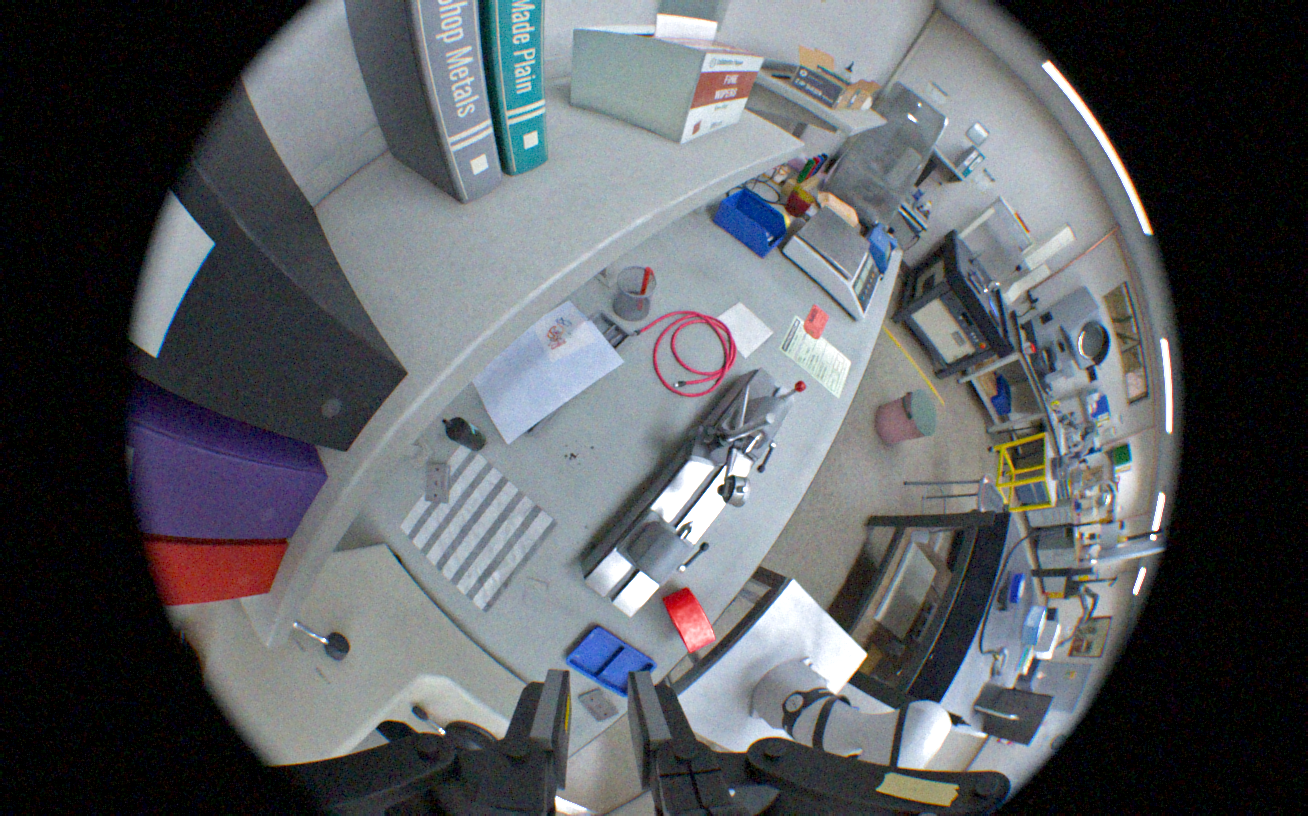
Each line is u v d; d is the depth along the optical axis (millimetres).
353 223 123
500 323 123
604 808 742
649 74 141
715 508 499
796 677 415
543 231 140
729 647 474
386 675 189
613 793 809
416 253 125
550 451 559
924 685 499
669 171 172
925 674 535
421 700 235
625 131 184
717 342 687
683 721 52
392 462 111
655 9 195
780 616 499
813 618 505
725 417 538
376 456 98
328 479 87
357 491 95
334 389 73
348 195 129
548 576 492
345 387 77
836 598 1382
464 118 90
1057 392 1412
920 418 1437
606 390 611
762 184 942
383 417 101
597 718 400
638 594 438
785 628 492
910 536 1205
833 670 470
